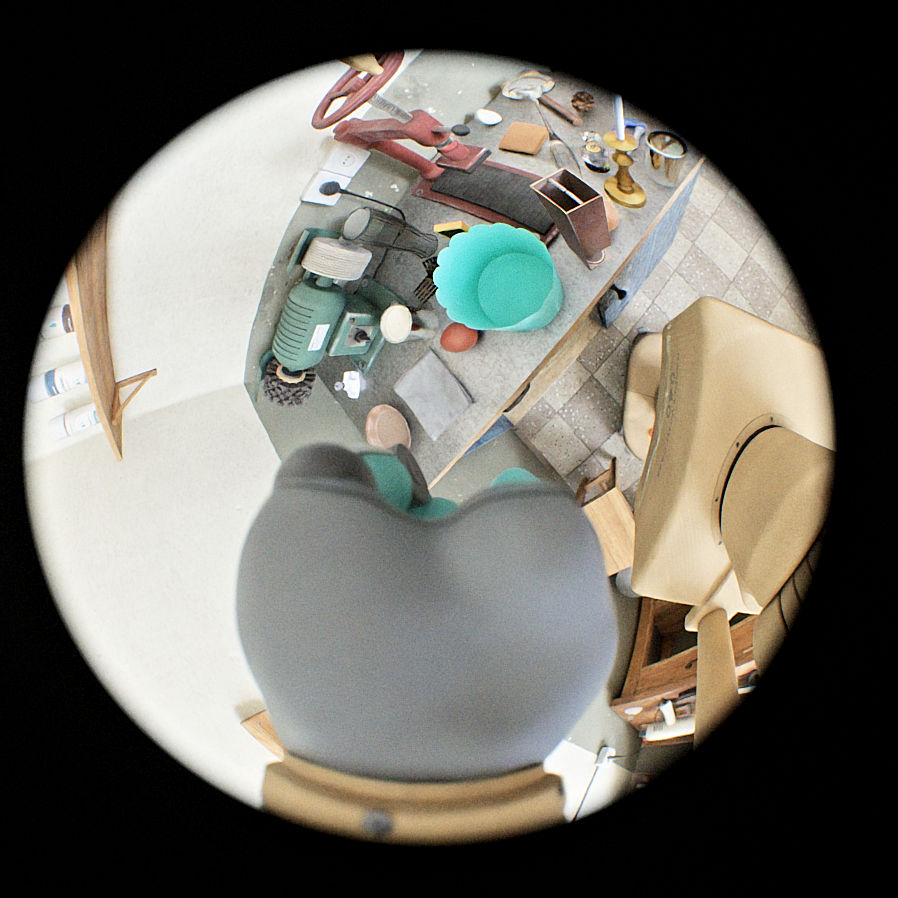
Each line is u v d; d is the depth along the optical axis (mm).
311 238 399
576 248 279
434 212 448
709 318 118
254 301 501
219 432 543
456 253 378
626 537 726
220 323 467
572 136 170
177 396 494
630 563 725
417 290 547
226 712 162
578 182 144
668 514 203
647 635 674
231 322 493
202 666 206
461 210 403
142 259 158
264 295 510
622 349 920
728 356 115
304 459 53
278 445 626
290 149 188
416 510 93
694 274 514
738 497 107
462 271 419
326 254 367
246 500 495
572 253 337
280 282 514
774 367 70
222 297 415
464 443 592
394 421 687
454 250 370
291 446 647
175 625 224
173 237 185
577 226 195
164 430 435
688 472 178
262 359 567
